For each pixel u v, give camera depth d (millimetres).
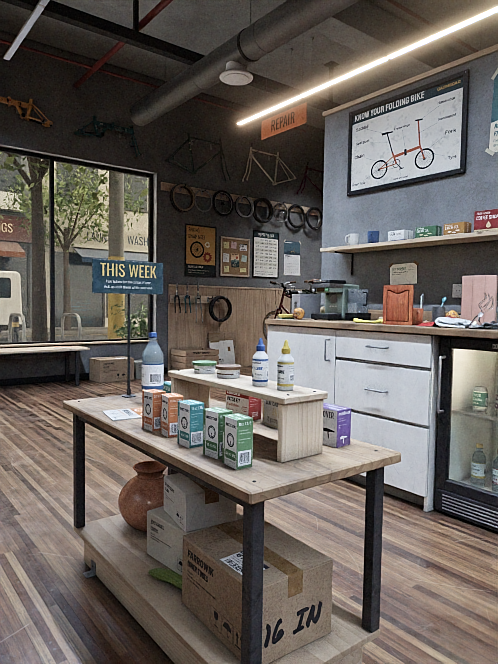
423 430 2489
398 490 2693
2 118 5823
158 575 1583
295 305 4586
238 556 1346
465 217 2925
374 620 1356
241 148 7856
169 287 7223
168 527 1664
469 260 2912
